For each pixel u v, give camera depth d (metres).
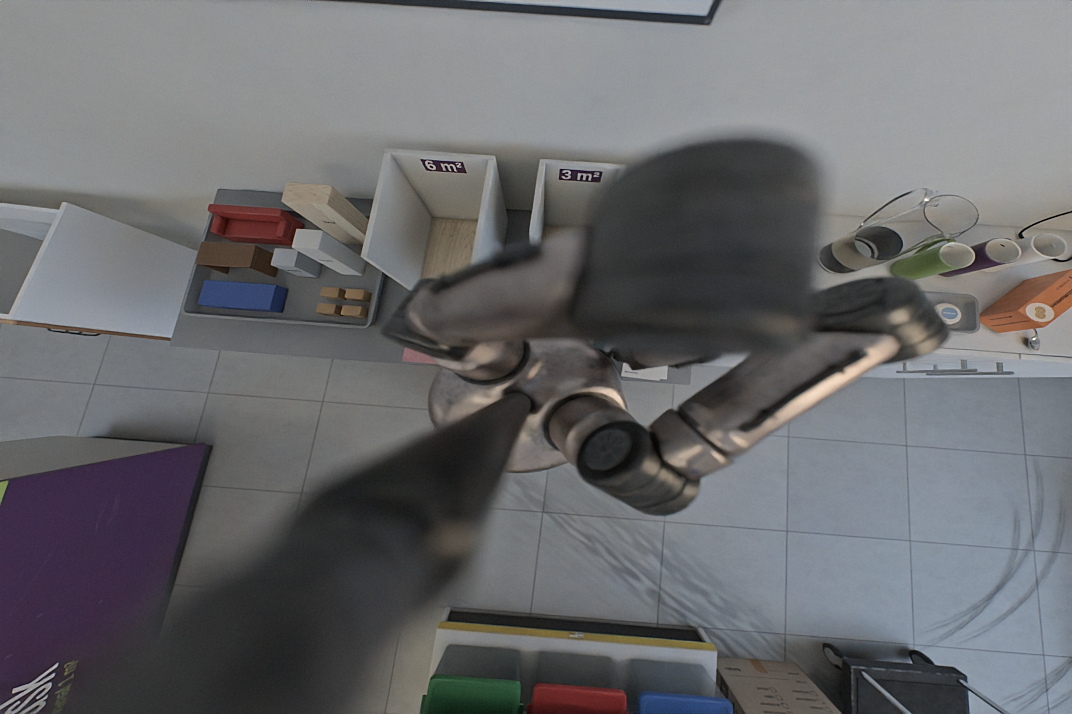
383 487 0.077
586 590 1.429
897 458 1.517
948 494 1.494
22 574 0.954
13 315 0.777
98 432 1.525
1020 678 1.382
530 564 1.444
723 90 0.481
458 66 0.475
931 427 1.539
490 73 0.482
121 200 0.985
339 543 0.055
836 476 1.504
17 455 1.147
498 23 0.413
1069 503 1.489
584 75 0.474
